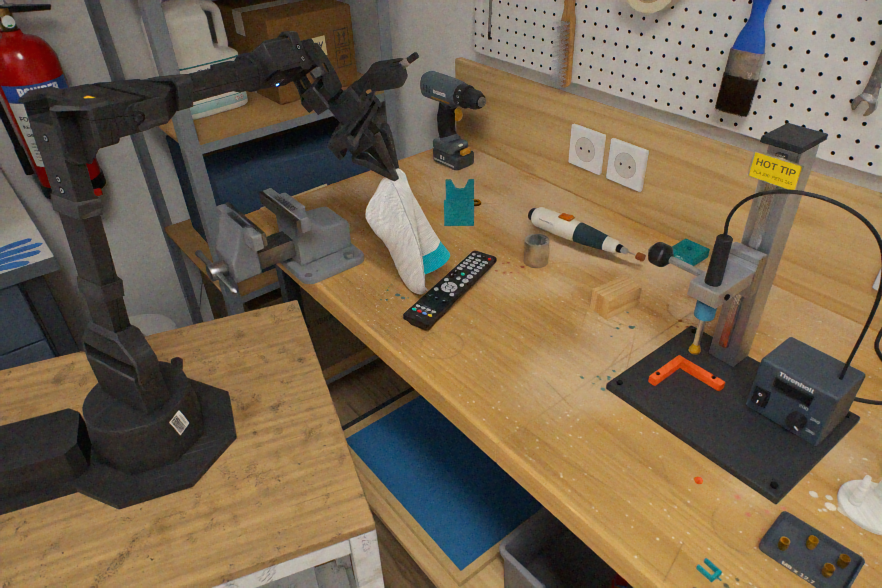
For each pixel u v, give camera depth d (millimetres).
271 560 725
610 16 1153
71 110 612
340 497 784
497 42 1398
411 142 1860
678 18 1056
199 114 1586
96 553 736
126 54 1774
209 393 922
